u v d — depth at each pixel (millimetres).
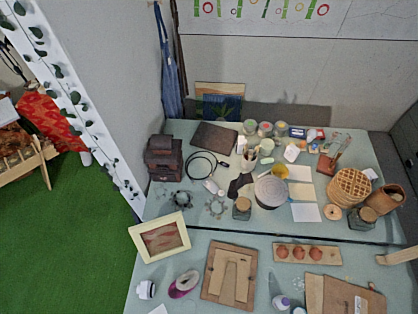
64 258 2028
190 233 1306
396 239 1217
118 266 1981
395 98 2315
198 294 1143
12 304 1849
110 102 925
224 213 1314
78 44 705
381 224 1261
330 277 1160
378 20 1751
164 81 1559
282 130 1537
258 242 1270
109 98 915
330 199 1332
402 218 2146
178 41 1800
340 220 1279
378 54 1970
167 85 1608
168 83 1604
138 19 1150
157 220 1090
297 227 1264
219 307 1111
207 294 1124
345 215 1293
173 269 1207
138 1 1135
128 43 1054
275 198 1248
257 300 1123
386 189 1240
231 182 1410
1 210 2287
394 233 1233
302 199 1349
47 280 1937
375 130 2703
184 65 2033
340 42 1919
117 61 961
